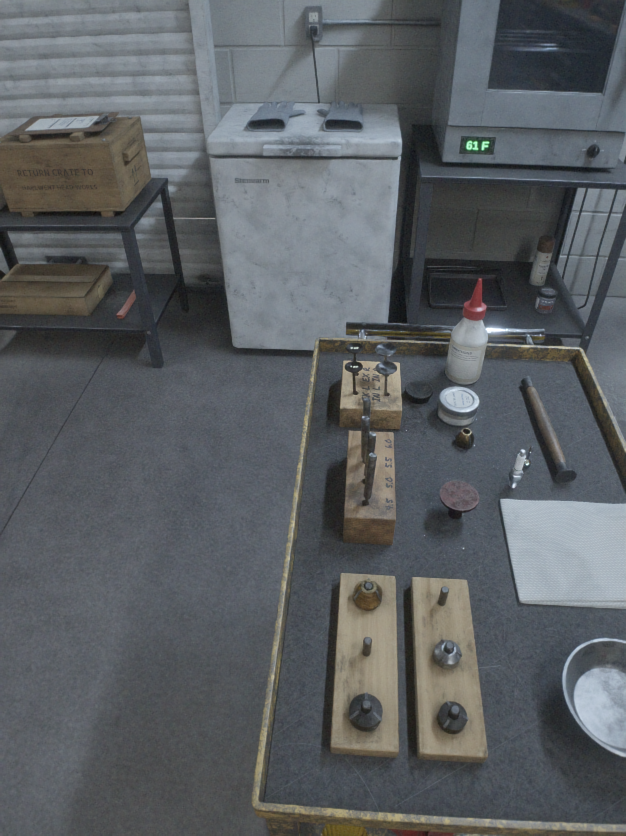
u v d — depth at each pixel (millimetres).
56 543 1672
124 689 1352
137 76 2167
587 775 502
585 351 2172
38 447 1974
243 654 1417
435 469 789
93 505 1779
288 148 1761
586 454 806
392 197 1877
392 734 518
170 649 1427
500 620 620
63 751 1245
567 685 534
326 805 491
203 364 2319
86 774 1210
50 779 1201
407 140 2299
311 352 2371
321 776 508
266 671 1384
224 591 1550
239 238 2013
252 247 2032
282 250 2031
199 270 2683
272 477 1859
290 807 469
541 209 2441
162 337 2470
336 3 2002
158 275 2513
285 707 555
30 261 2722
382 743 513
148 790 1188
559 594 636
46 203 1942
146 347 2416
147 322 2161
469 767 511
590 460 797
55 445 1981
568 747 521
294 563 680
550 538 692
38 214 1997
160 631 1464
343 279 2088
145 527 1714
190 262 2664
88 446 1975
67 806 1162
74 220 1947
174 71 2143
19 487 1837
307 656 594
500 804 488
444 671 562
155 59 2119
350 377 883
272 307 2190
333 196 1888
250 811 1158
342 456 810
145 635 1456
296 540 706
